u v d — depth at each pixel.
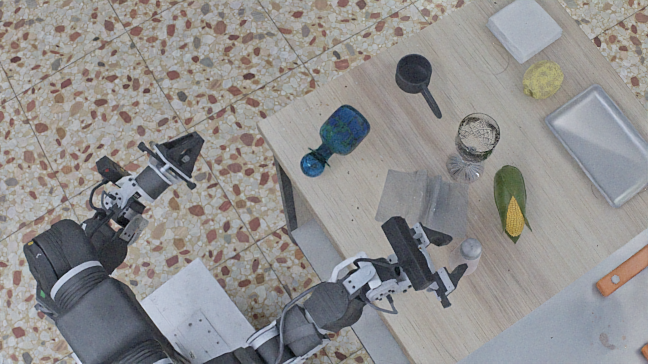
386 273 1.305
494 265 1.552
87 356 1.165
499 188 1.554
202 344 1.925
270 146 1.651
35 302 2.451
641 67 2.694
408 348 1.502
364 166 1.624
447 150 1.633
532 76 1.618
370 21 2.762
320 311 1.298
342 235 1.577
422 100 1.671
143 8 2.798
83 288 1.224
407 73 1.686
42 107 2.677
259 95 2.675
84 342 1.172
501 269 1.549
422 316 1.522
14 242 2.518
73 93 2.692
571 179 1.608
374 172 1.620
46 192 2.573
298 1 2.794
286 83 2.688
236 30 2.759
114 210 1.447
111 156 2.611
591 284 1.535
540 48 1.686
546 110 1.660
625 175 1.607
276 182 2.572
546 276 1.542
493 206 1.592
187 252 2.500
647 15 2.765
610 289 1.510
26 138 2.639
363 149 1.636
